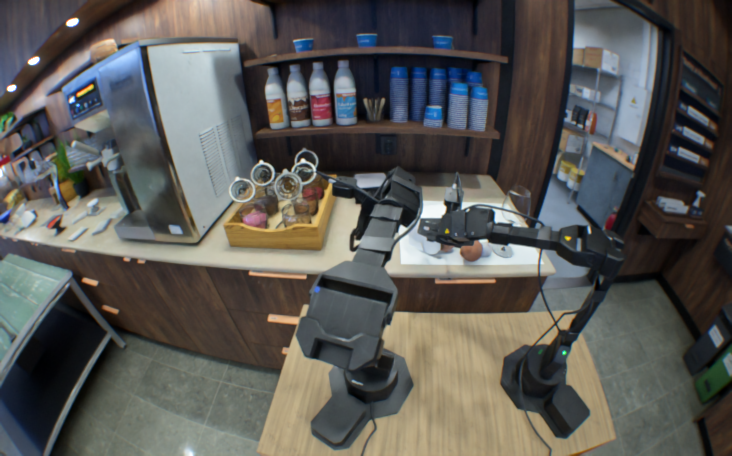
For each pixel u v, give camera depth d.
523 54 0.951
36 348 1.011
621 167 1.791
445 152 1.311
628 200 1.287
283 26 1.033
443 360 0.653
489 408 0.519
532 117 1.120
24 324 0.709
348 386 0.565
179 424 1.108
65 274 1.055
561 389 0.464
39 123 1.356
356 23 1.003
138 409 1.130
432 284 0.835
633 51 1.435
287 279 0.897
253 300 0.993
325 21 1.009
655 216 1.085
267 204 0.998
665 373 0.854
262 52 1.112
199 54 0.816
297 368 0.664
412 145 1.316
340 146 1.365
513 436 0.444
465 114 0.956
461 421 0.506
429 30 0.980
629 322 1.314
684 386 0.679
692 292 1.026
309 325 0.296
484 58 0.796
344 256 0.869
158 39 0.589
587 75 2.401
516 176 1.319
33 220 1.344
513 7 0.830
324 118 1.049
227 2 0.957
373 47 0.838
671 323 1.130
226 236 1.000
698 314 0.905
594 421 0.396
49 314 1.377
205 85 0.896
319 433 0.480
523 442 0.424
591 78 2.336
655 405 0.731
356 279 0.328
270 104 1.032
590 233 0.358
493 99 1.113
